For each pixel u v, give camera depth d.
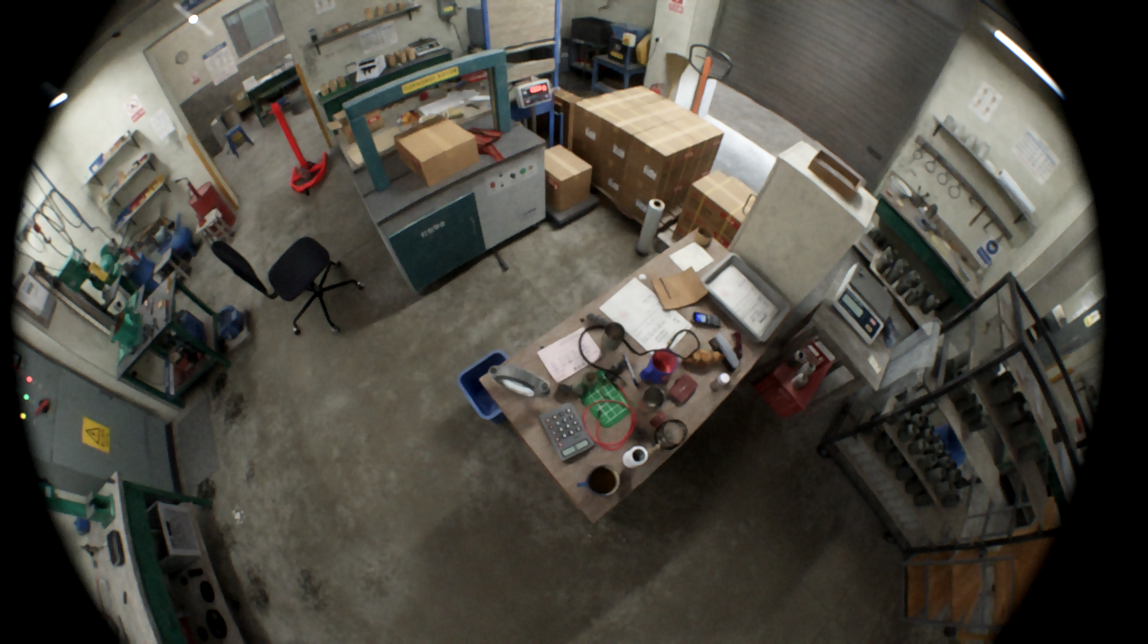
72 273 0.715
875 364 1.162
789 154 1.015
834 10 1.485
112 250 1.261
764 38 2.214
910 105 1.460
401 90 1.286
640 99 2.287
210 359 1.668
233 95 3.797
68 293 0.625
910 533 1.083
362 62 2.454
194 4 0.941
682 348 1.206
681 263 1.400
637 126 2.044
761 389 1.847
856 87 1.803
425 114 2.041
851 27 1.473
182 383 1.542
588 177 2.350
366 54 2.702
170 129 1.563
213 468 1.439
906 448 1.053
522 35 1.739
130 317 1.083
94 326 0.862
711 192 1.874
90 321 0.822
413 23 2.747
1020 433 0.432
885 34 1.259
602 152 2.310
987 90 0.756
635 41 3.017
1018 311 0.459
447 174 1.660
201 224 2.135
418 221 1.695
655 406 1.071
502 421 1.795
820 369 1.822
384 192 1.628
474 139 1.613
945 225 1.686
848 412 1.559
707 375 1.153
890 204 1.841
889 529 1.183
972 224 1.395
